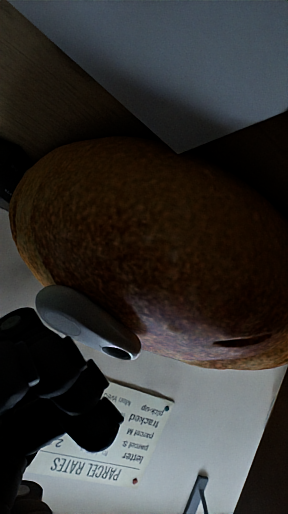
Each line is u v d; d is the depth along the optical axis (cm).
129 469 44.6
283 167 9.5
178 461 49.1
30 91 12.2
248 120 6.5
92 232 9.5
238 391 54.1
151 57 6.1
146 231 8.9
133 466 44.9
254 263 9.6
